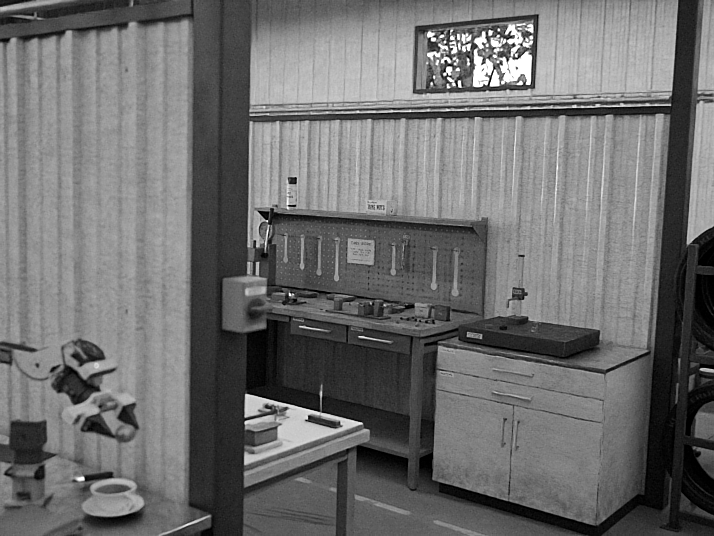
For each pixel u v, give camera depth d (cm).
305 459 255.7
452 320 487.1
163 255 211.4
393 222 539.3
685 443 420.6
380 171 549.6
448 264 516.7
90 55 224.0
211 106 195.3
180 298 208.3
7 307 256.4
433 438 498.0
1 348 183.6
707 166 842.4
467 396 446.2
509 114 490.1
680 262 423.8
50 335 244.4
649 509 452.5
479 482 445.2
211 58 194.3
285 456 251.6
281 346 613.8
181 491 212.9
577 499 412.5
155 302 214.4
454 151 515.8
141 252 216.0
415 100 1036.7
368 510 439.9
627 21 879.3
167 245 210.9
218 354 200.1
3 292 256.9
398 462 514.8
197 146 199.0
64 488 216.4
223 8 191.6
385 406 560.3
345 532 279.7
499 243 501.0
